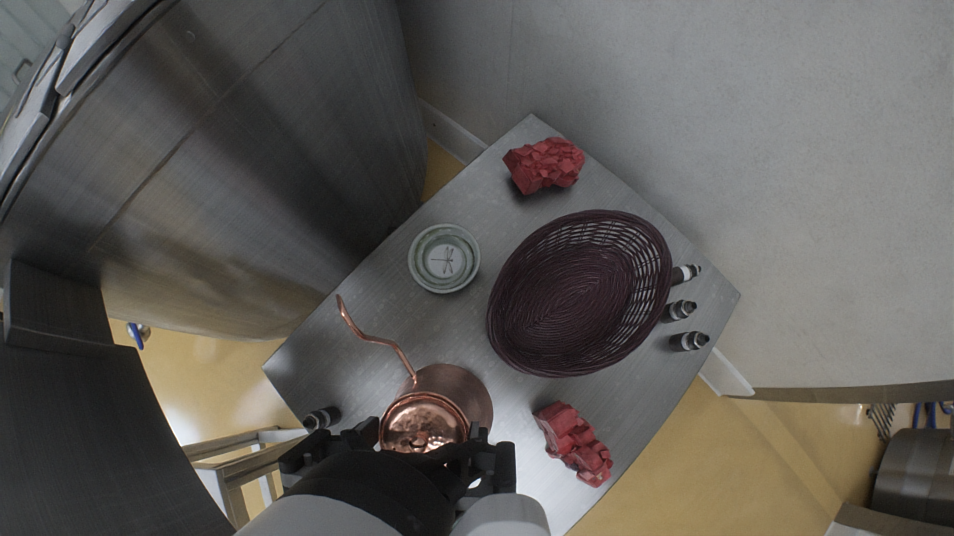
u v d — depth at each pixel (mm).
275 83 262
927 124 108
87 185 150
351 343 413
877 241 242
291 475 144
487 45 633
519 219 456
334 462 114
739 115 343
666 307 389
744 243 491
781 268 444
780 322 516
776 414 854
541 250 442
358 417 384
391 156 564
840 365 404
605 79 492
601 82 504
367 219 579
